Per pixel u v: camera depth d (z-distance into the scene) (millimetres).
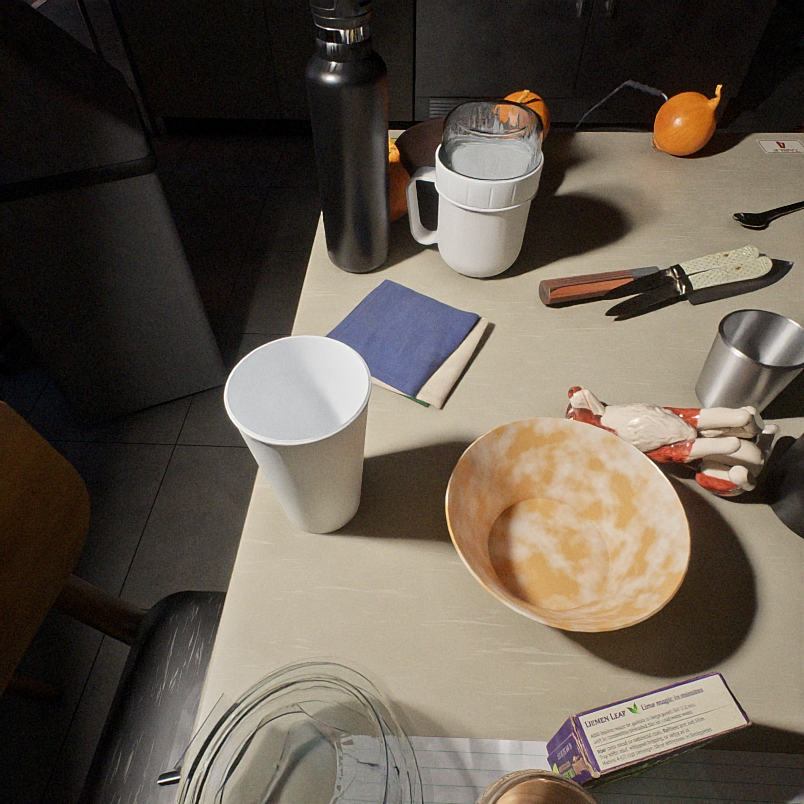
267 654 384
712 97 2171
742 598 406
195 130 2454
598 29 2020
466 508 406
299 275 1839
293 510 411
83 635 1120
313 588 412
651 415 439
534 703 363
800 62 2885
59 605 586
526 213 588
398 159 671
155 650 661
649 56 2076
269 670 377
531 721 357
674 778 337
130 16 2093
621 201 737
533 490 449
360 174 552
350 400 406
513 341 574
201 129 2449
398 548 432
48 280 1140
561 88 2169
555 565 417
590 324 589
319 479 368
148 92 2289
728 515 447
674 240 681
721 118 2512
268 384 396
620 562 407
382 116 528
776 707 362
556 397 526
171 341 1357
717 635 390
